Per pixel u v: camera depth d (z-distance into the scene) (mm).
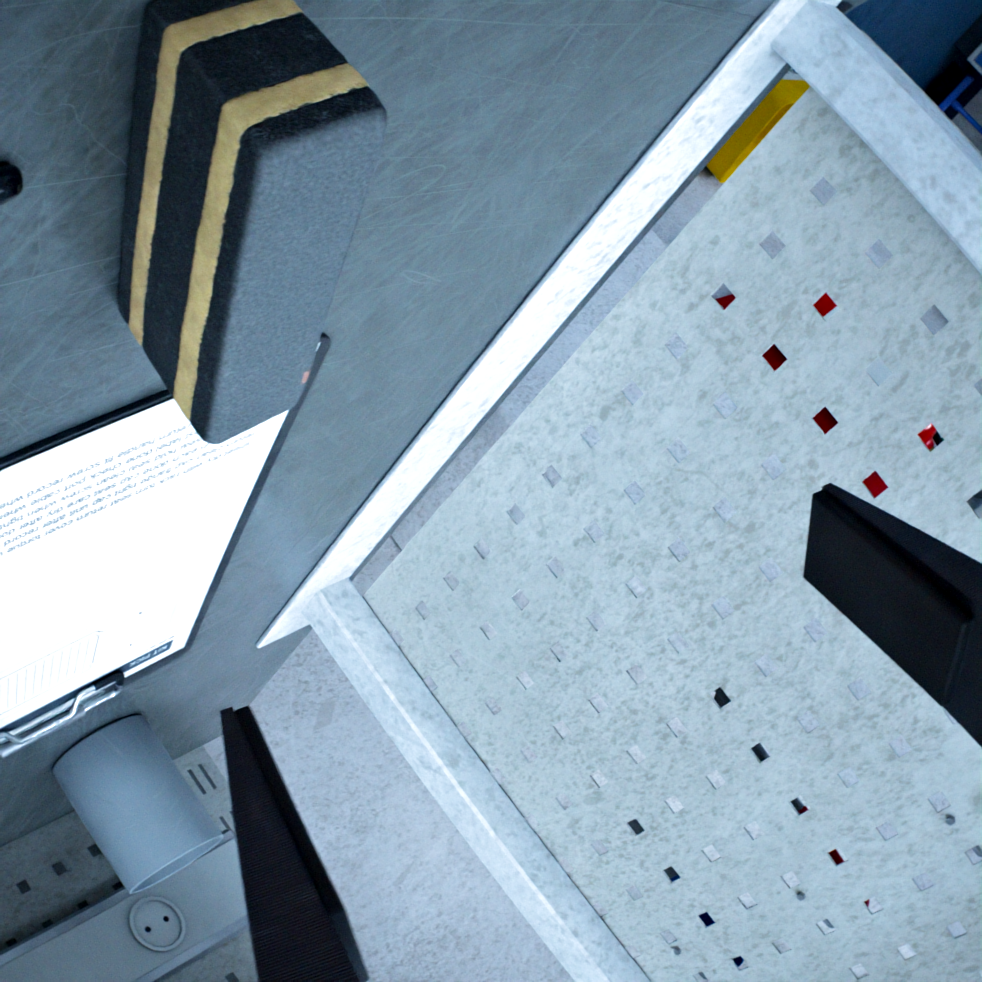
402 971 1000
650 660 618
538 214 461
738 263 513
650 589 604
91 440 371
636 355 566
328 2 260
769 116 2182
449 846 1111
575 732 672
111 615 529
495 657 697
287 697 1117
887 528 142
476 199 413
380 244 397
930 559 135
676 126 456
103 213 277
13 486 359
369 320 447
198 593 589
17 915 785
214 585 597
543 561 648
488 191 413
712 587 577
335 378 476
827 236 479
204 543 531
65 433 359
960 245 410
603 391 586
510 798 728
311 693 1135
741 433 540
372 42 287
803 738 566
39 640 492
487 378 592
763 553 551
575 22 341
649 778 644
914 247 453
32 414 337
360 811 1084
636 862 671
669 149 473
